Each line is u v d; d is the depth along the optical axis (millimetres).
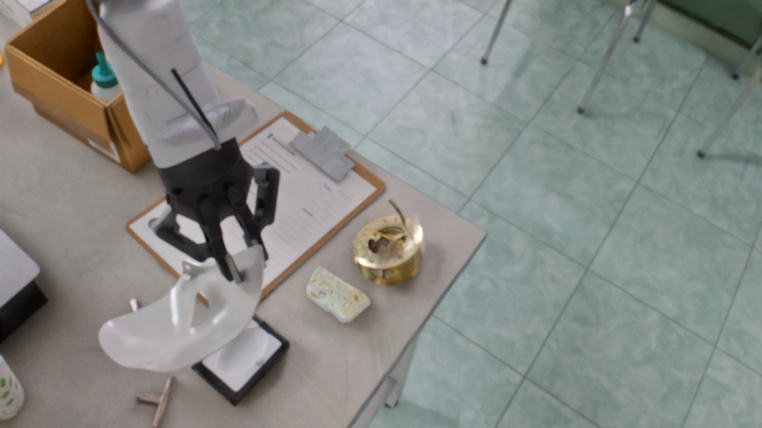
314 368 813
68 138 987
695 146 2142
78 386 775
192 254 592
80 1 972
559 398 1608
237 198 591
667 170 2070
